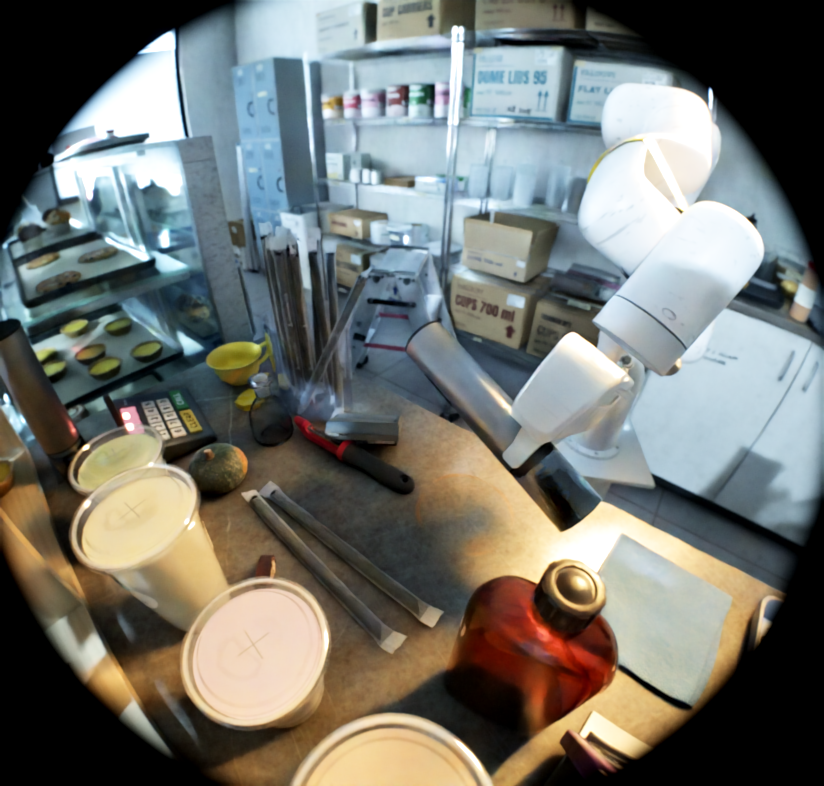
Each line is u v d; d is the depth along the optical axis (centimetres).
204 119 326.6
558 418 25.0
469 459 52.8
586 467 70.5
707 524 145.9
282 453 53.1
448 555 41.1
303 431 54.7
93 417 58.3
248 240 364.0
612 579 37.7
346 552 39.8
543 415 25.6
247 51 307.0
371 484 48.9
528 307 213.9
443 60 213.0
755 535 139.6
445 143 240.6
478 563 40.3
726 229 24.0
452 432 57.3
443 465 51.8
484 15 150.6
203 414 59.6
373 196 299.9
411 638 34.0
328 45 211.8
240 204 393.8
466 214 256.3
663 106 38.8
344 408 61.5
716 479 138.5
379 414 56.2
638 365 62.1
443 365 37.5
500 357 252.8
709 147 35.9
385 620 35.3
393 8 175.2
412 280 157.2
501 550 41.6
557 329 206.3
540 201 208.7
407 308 165.5
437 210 269.2
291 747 26.3
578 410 24.5
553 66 148.7
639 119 41.9
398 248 189.1
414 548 41.7
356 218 272.3
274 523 42.5
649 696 28.8
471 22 181.9
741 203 155.2
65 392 65.4
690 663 30.1
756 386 115.6
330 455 53.0
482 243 215.2
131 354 72.3
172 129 315.3
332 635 34.0
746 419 122.1
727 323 114.2
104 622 32.9
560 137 196.0
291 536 41.2
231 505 45.7
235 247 377.3
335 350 56.0
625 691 29.5
